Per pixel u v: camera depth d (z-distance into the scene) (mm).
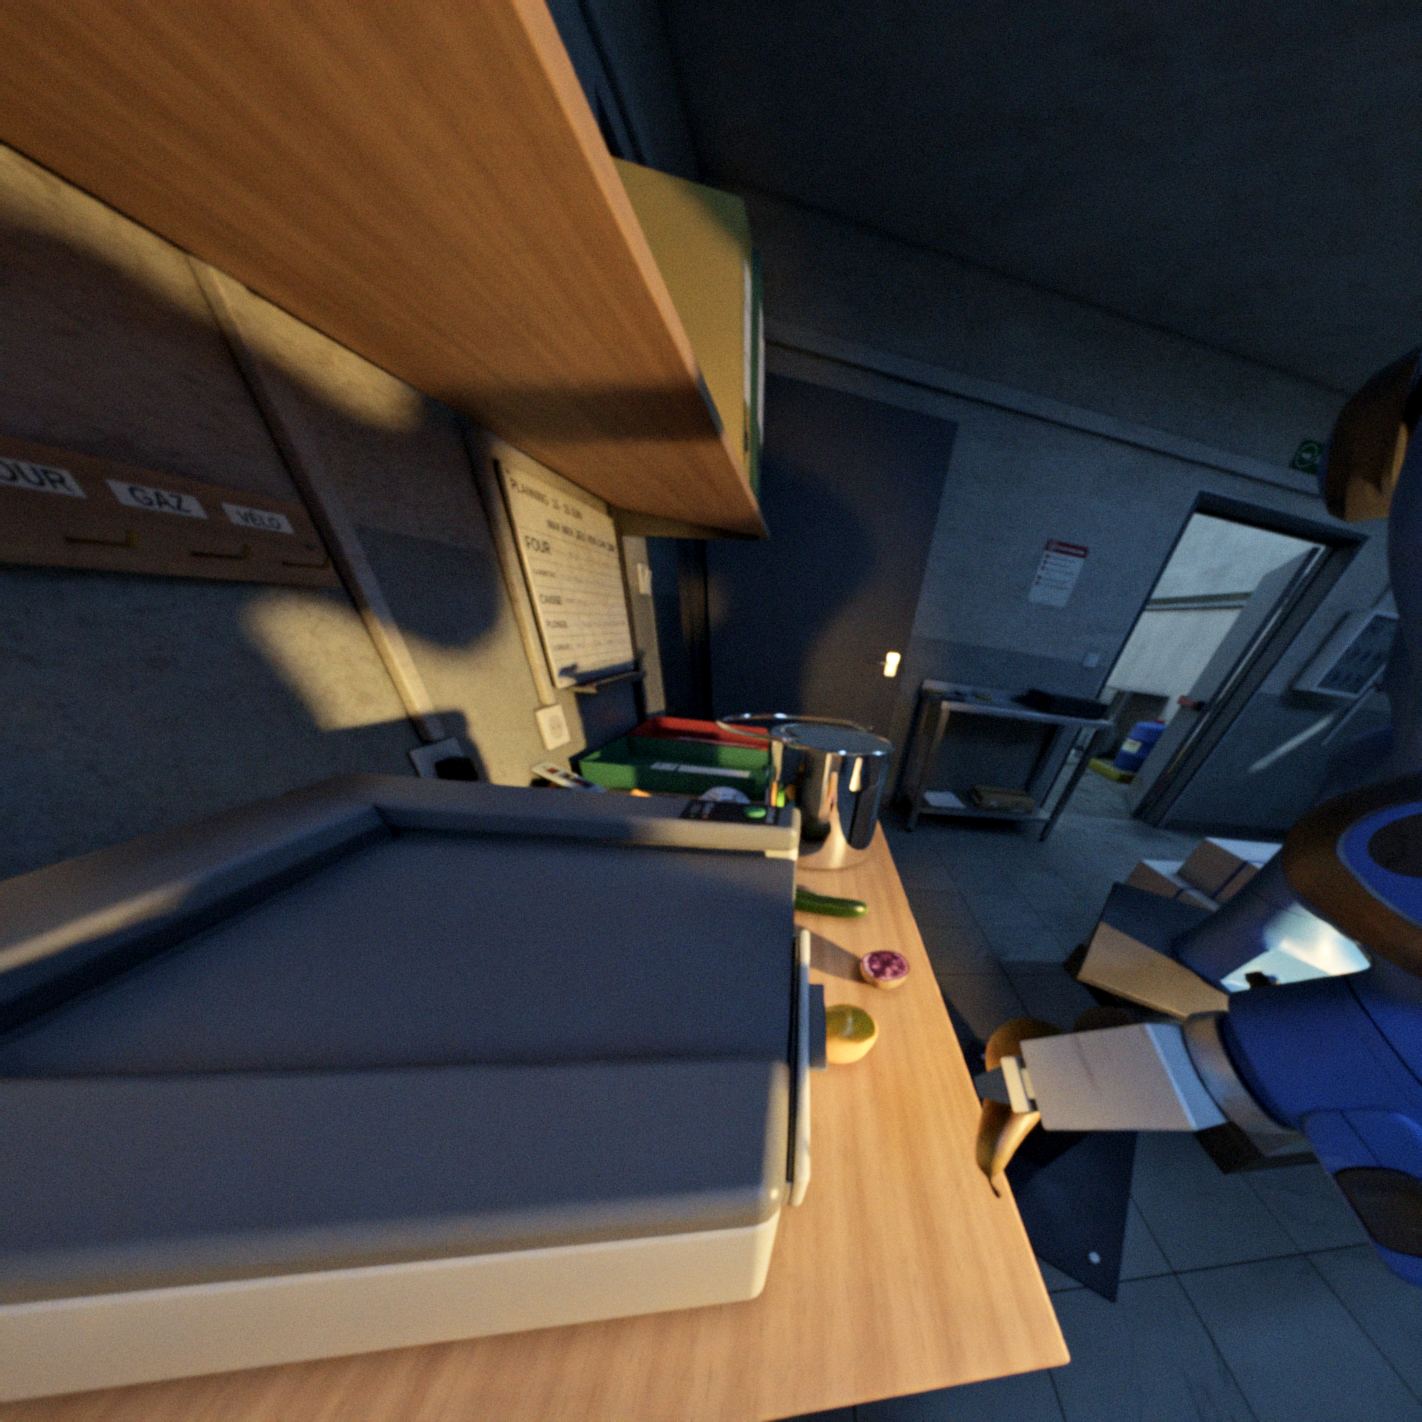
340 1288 133
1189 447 1924
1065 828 3099
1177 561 5231
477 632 617
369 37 157
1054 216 1339
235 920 238
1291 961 518
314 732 420
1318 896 192
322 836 278
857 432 1675
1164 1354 756
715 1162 140
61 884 203
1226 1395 723
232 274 316
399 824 327
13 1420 194
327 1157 127
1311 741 3058
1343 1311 846
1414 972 167
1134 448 1925
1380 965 184
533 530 699
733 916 305
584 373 379
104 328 279
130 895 203
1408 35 873
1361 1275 904
